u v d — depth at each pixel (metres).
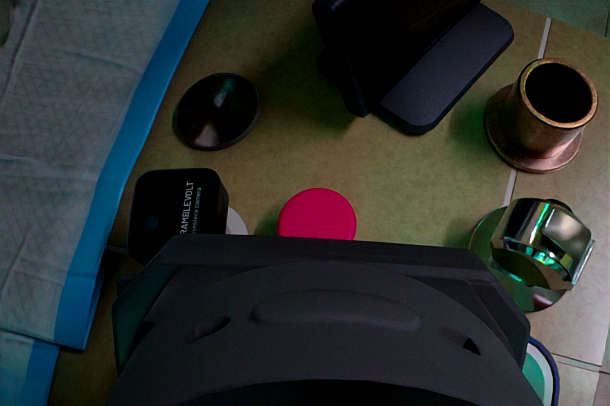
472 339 0.088
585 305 0.338
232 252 0.148
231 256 0.146
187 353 0.069
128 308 0.144
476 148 0.330
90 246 0.277
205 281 0.134
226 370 0.062
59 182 0.272
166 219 0.231
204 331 0.078
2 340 0.270
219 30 0.302
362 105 0.288
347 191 0.315
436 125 0.320
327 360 0.064
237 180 0.304
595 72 0.347
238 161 0.304
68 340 0.274
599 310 0.340
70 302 0.273
